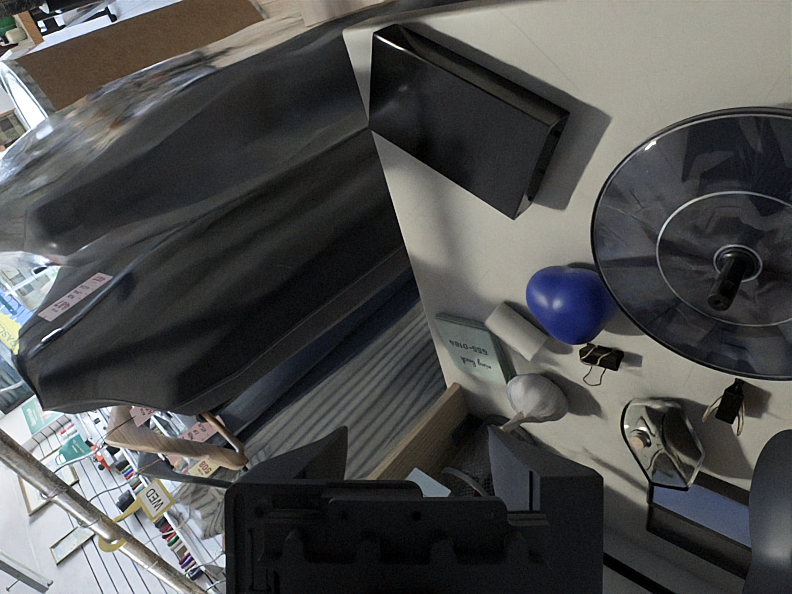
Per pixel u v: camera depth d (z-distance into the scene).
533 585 0.119
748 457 0.354
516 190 0.321
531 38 0.278
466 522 0.126
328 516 0.128
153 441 0.606
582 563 0.142
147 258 0.599
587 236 0.338
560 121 0.283
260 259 0.528
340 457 0.204
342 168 0.684
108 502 4.213
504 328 0.427
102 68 1.482
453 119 0.321
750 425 0.335
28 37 1.696
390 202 0.569
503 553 0.124
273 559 0.123
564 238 0.353
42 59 1.428
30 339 0.568
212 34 1.691
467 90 0.299
